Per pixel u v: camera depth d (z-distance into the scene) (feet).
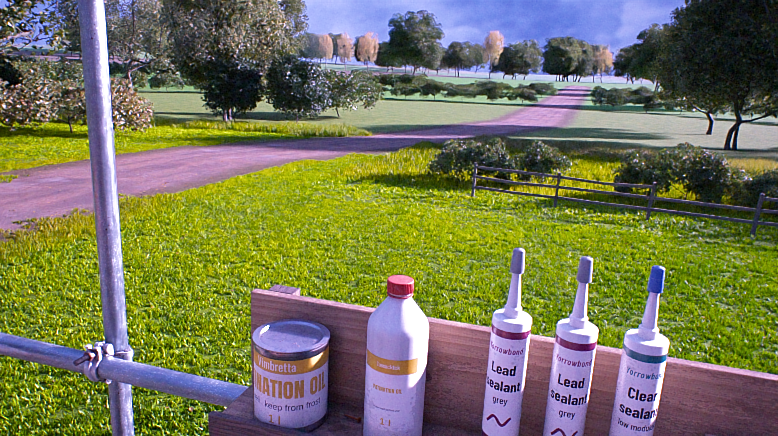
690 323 35.793
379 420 2.626
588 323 2.428
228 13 163.884
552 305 37.527
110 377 4.270
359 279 40.641
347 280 40.069
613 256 48.614
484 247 48.954
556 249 49.555
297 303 2.993
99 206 4.181
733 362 30.930
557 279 42.198
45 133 117.821
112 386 4.533
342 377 3.011
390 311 2.553
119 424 4.614
